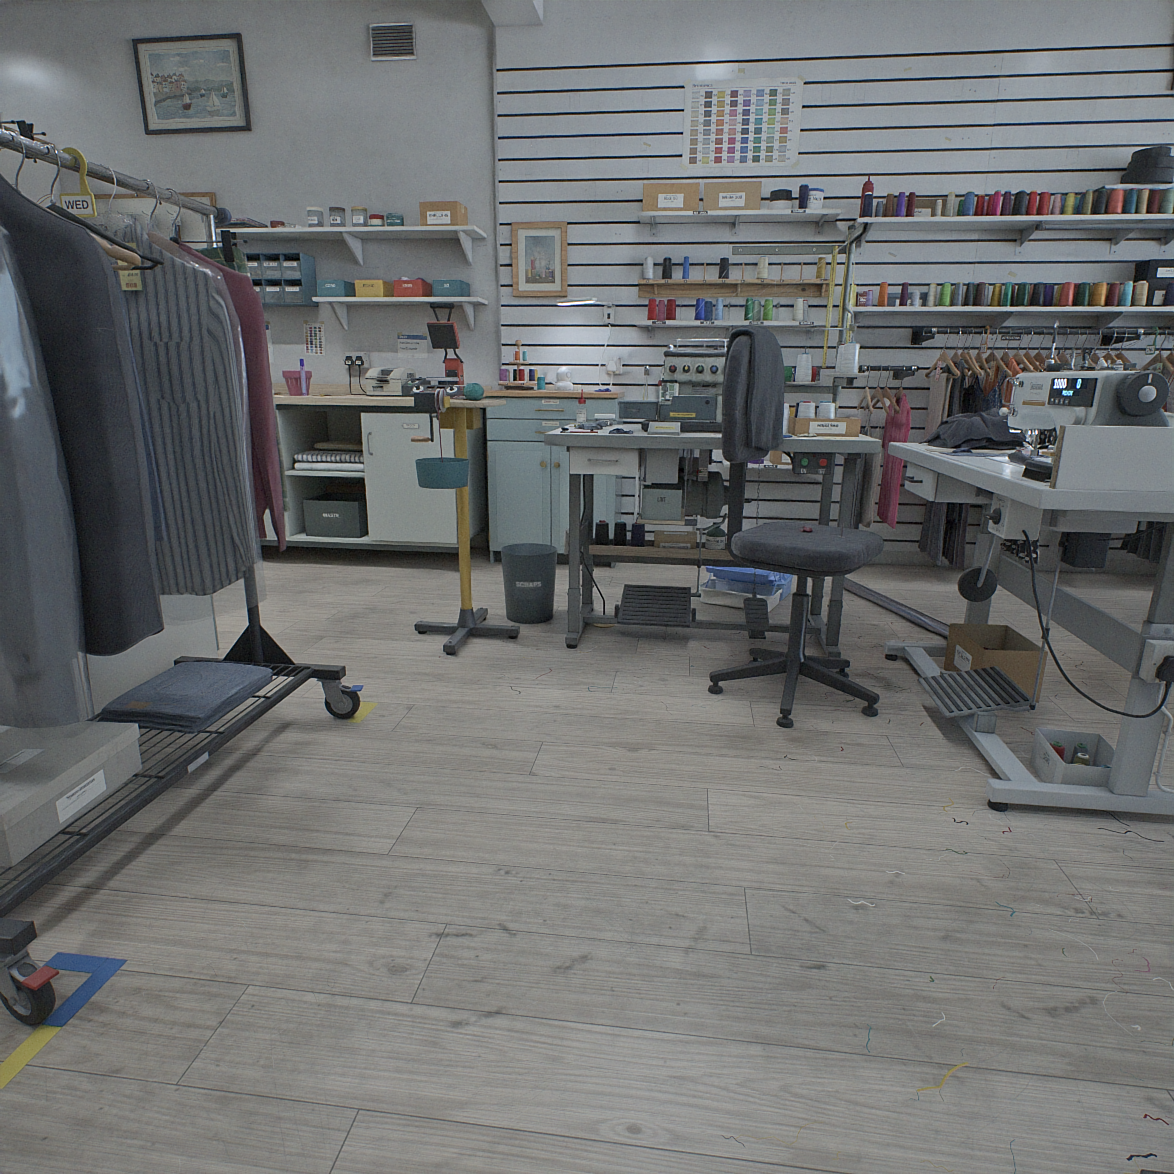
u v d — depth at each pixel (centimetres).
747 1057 111.5
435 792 181.8
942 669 264.4
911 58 354.5
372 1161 96.0
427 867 153.9
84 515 127.3
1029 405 193.1
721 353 265.4
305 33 385.9
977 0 345.5
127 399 127.2
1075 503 149.1
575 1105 103.8
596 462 259.0
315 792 181.2
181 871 151.7
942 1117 102.7
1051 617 220.2
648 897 145.8
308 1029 115.3
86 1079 106.7
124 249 135.3
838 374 266.4
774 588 332.0
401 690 241.0
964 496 217.8
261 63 392.3
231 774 188.9
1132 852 161.8
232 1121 101.0
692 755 201.4
